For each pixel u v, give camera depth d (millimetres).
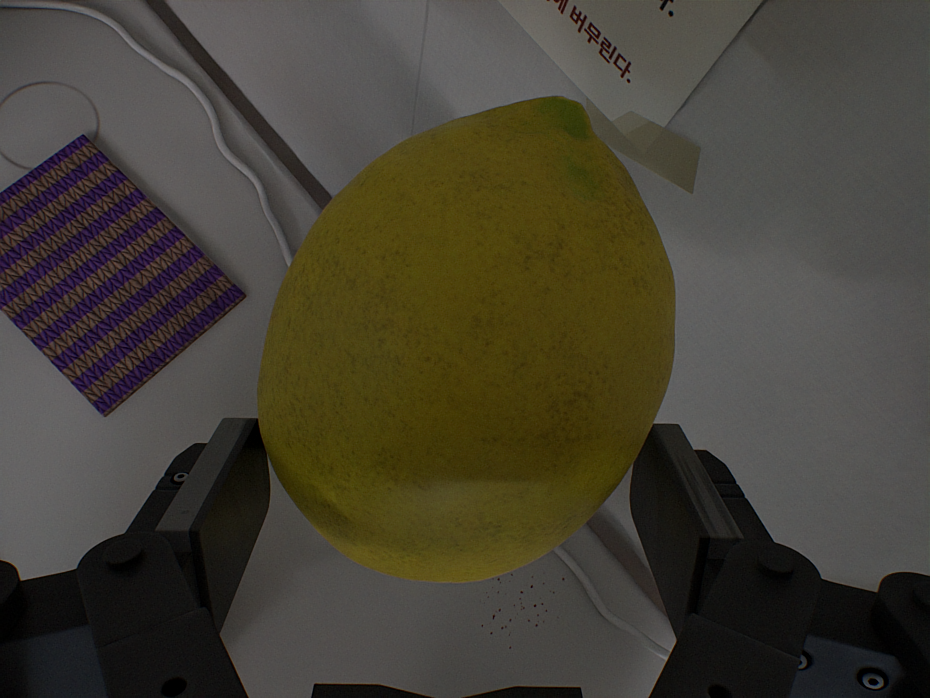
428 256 102
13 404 463
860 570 275
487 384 101
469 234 102
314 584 457
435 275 101
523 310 100
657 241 115
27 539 443
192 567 107
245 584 452
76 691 97
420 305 101
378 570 129
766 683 75
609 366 105
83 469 458
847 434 229
